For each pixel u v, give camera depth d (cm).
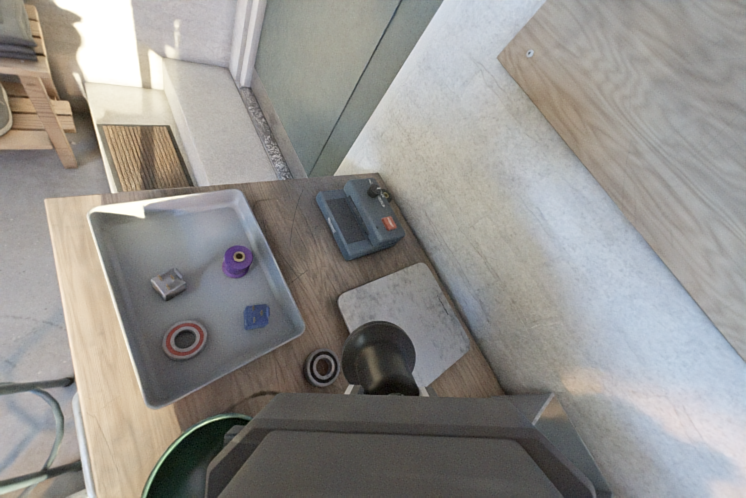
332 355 42.3
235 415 28.7
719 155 30.2
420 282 57.3
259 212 49.4
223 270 40.8
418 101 59.7
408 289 54.8
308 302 45.9
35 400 81.8
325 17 83.6
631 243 38.5
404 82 63.8
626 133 35.3
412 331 50.5
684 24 30.2
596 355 44.4
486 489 6.4
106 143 109.0
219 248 42.7
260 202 50.5
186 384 33.2
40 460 77.3
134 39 112.5
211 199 44.2
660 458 41.0
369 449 7.9
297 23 95.0
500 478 6.7
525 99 44.6
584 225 42.1
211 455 30.9
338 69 84.0
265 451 7.8
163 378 32.5
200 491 29.3
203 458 30.5
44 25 97.8
